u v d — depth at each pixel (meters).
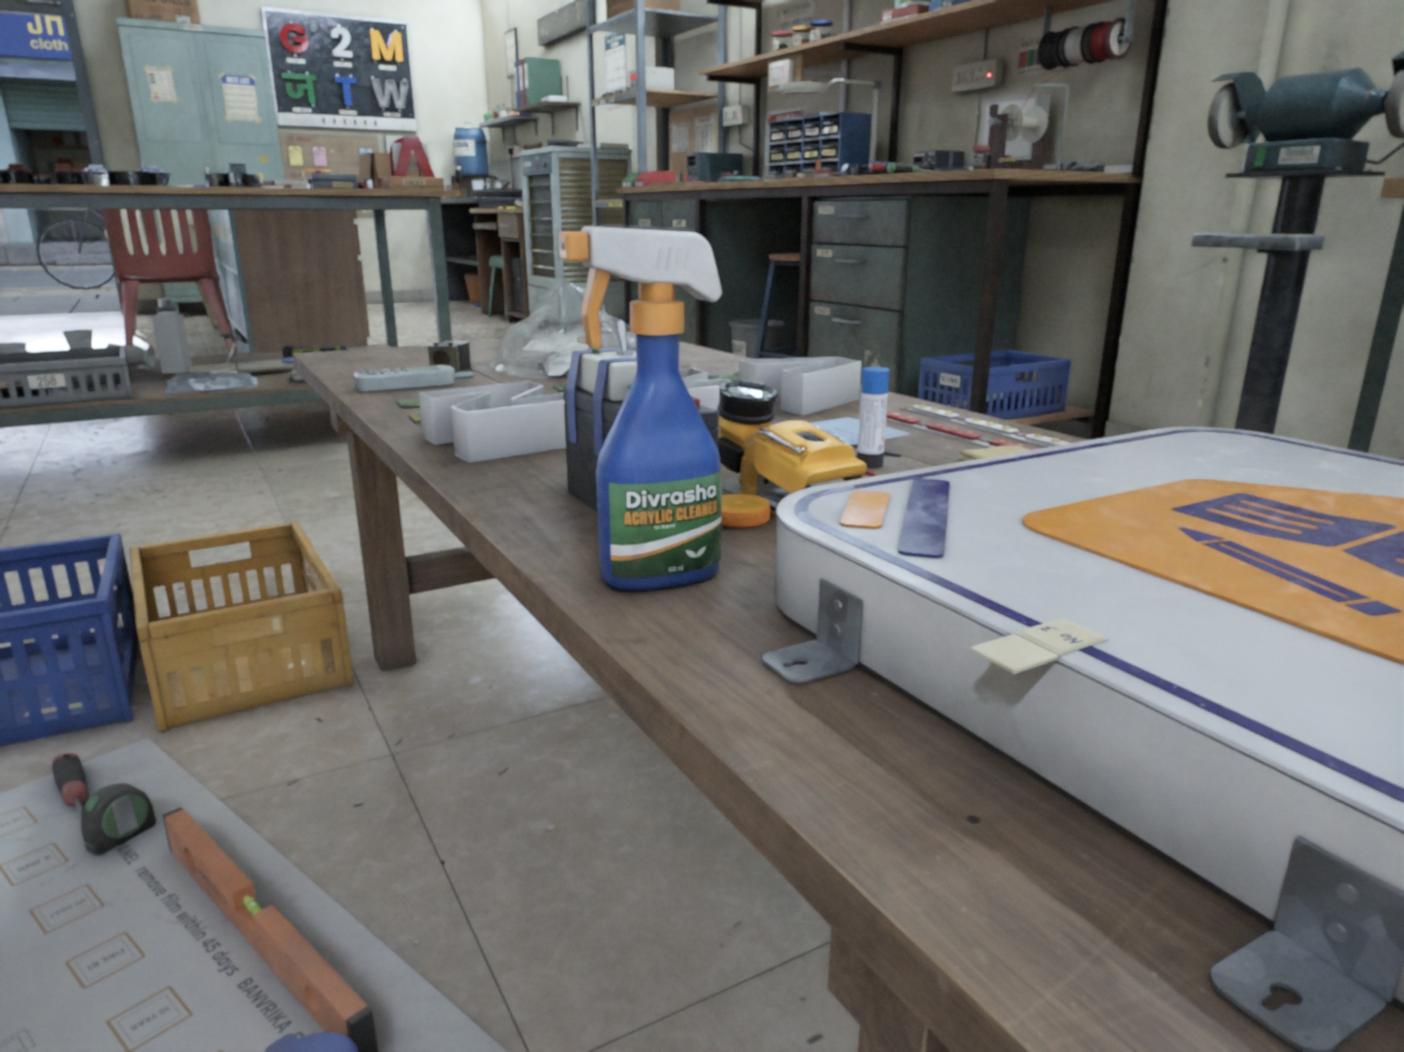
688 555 0.601
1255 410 2.284
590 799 1.226
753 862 1.107
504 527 0.725
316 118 7.250
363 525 1.485
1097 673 0.365
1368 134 2.321
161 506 2.442
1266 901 0.318
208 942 0.980
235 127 6.631
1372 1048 0.273
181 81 6.402
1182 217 2.687
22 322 6.495
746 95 4.606
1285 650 0.385
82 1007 0.899
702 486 0.592
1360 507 0.566
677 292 4.284
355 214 4.790
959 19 3.073
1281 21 2.434
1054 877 0.344
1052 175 2.643
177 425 3.370
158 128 6.411
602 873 1.088
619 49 5.678
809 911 1.030
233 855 1.112
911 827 0.371
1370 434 1.891
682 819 1.186
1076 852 0.357
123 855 1.112
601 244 0.533
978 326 2.710
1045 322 3.260
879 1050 0.415
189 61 6.392
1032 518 0.544
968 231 3.066
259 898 1.043
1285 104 2.076
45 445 3.076
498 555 0.684
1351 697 0.348
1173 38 2.628
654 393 0.570
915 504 0.570
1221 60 2.523
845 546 0.504
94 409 2.683
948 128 3.505
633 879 1.079
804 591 0.535
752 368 1.198
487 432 0.914
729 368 1.471
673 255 0.553
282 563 1.787
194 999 0.909
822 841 0.363
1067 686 0.378
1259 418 2.284
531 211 5.949
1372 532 0.522
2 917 1.014
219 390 2.866
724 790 0.421
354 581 1.948
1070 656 0.379
